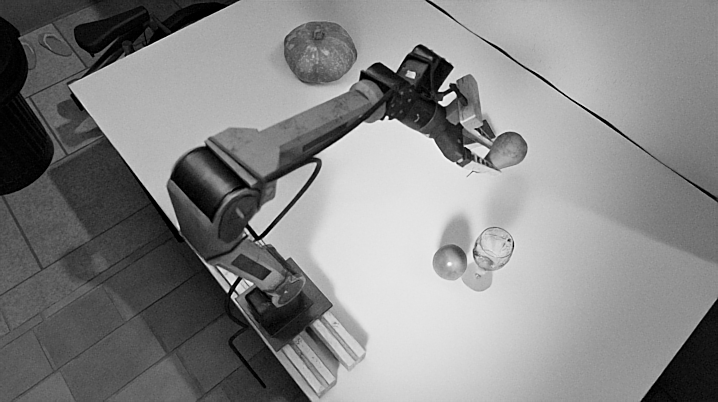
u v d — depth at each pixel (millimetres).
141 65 1242
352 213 1023
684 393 1575
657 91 1026
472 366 862
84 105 1167
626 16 988
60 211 1971
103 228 1935
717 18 858
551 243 995
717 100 939
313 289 884
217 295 1801
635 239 1004
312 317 856
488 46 1306
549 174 1087
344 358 826
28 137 1926
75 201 1998
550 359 871
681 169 1084
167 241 1919
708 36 886
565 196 1057
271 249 767
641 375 859
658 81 1012
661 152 1097
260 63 1253
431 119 719
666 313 921
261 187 487
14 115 1831
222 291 1810
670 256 985
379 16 1362
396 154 1107
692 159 1050
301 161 504
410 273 954
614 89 1108
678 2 896
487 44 1310
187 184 492
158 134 1124
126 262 1862
